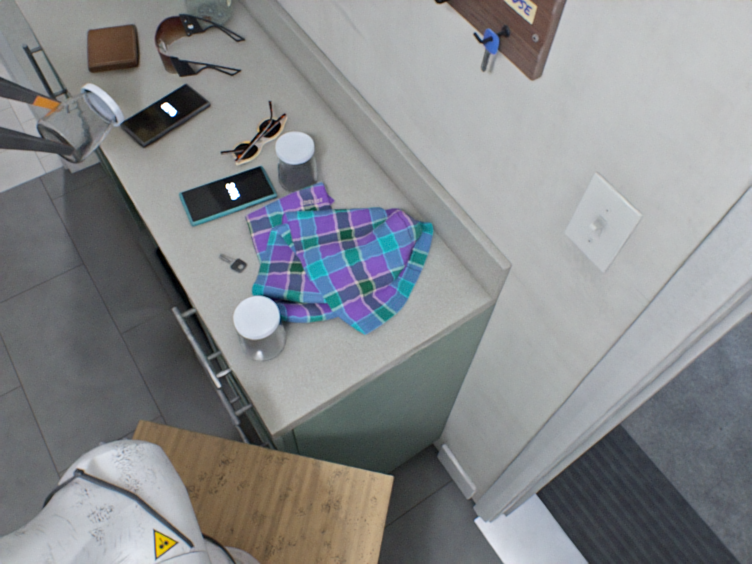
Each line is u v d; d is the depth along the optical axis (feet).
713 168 1.819
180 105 3.837
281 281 3.206
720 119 1.725
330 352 3.096
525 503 5.599
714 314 2.087
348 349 3.107
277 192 3.576
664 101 1.853
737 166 1.749
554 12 1.987
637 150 2.032
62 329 6.322
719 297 1.984
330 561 2.839
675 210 2.016
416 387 3.748
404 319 3.199
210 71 4.042
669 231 2.081
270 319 2.865
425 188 3.313
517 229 2.867
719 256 1.894
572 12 1.988
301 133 3.431
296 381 3.016
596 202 2.292
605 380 2.756
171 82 3.982
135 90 3.938
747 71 1.595
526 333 3.270
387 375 3.226
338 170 3.669
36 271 6.644
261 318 2.867
